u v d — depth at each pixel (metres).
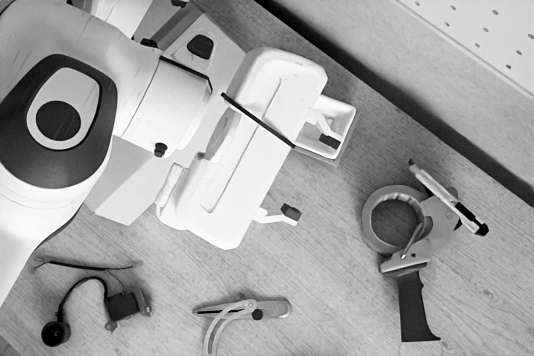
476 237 0.915
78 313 0.960
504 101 0.761
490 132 0.874
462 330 0.892
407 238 0.926
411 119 0.960
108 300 0.934
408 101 1.007
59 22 0.507
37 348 0.956
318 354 0.908
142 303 0.934
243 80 0.559
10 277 0.530
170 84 0.533
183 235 0.965
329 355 0.906
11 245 0.540
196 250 0.958
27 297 0.974
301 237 0.944
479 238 0.914
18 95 0.464
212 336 0.930
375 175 0.949
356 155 0.959
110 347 0.944
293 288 0.930
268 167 0.591
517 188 0.988
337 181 0.954
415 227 0.903
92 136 0.473
